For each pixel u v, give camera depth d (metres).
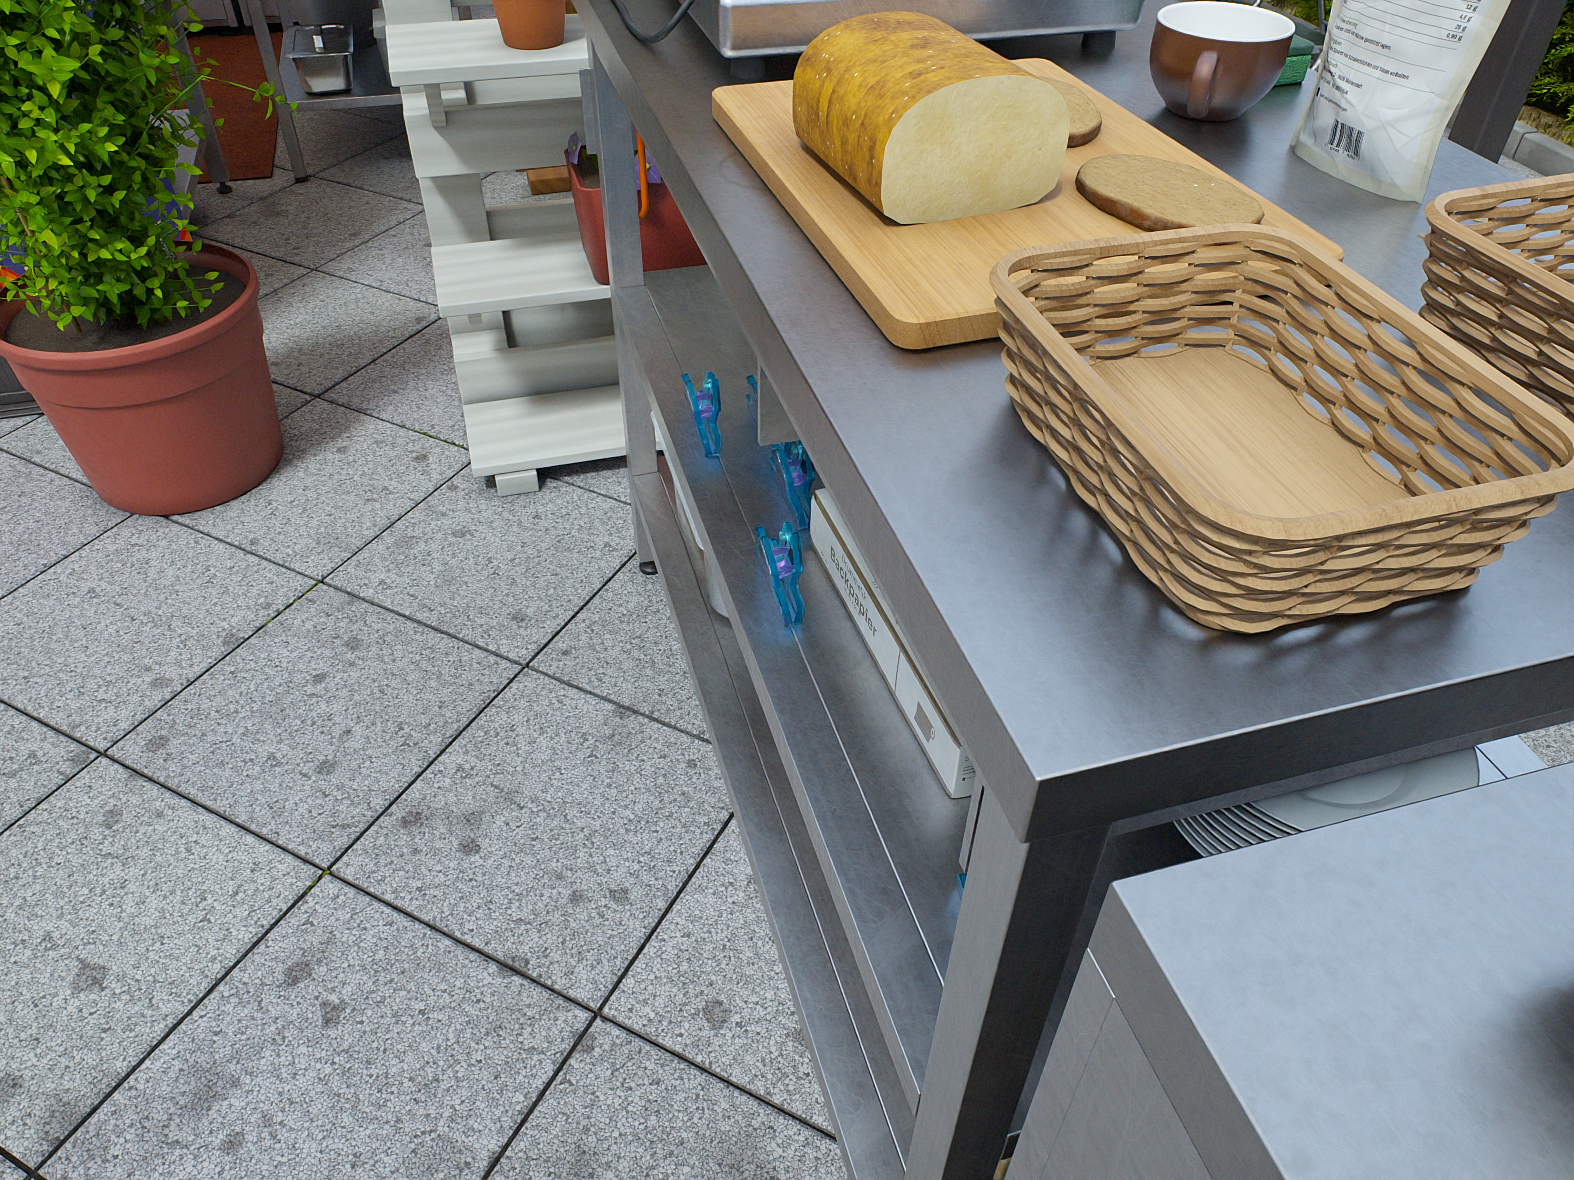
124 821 1.437
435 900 1.360
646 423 1.622
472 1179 1.124
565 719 1.579
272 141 3.147
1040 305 0.587
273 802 1.464
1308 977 0.339
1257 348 0.618
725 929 1.337
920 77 0.675
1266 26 0.916
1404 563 0.448
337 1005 1.258
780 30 0.949
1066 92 0.866
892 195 0.691
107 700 1.591
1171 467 0.434
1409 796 0.762
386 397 2.192
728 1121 1.170
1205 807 0.660
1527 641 0.465
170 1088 1.186
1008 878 0.483
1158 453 0.441
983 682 0.443
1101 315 0.657
